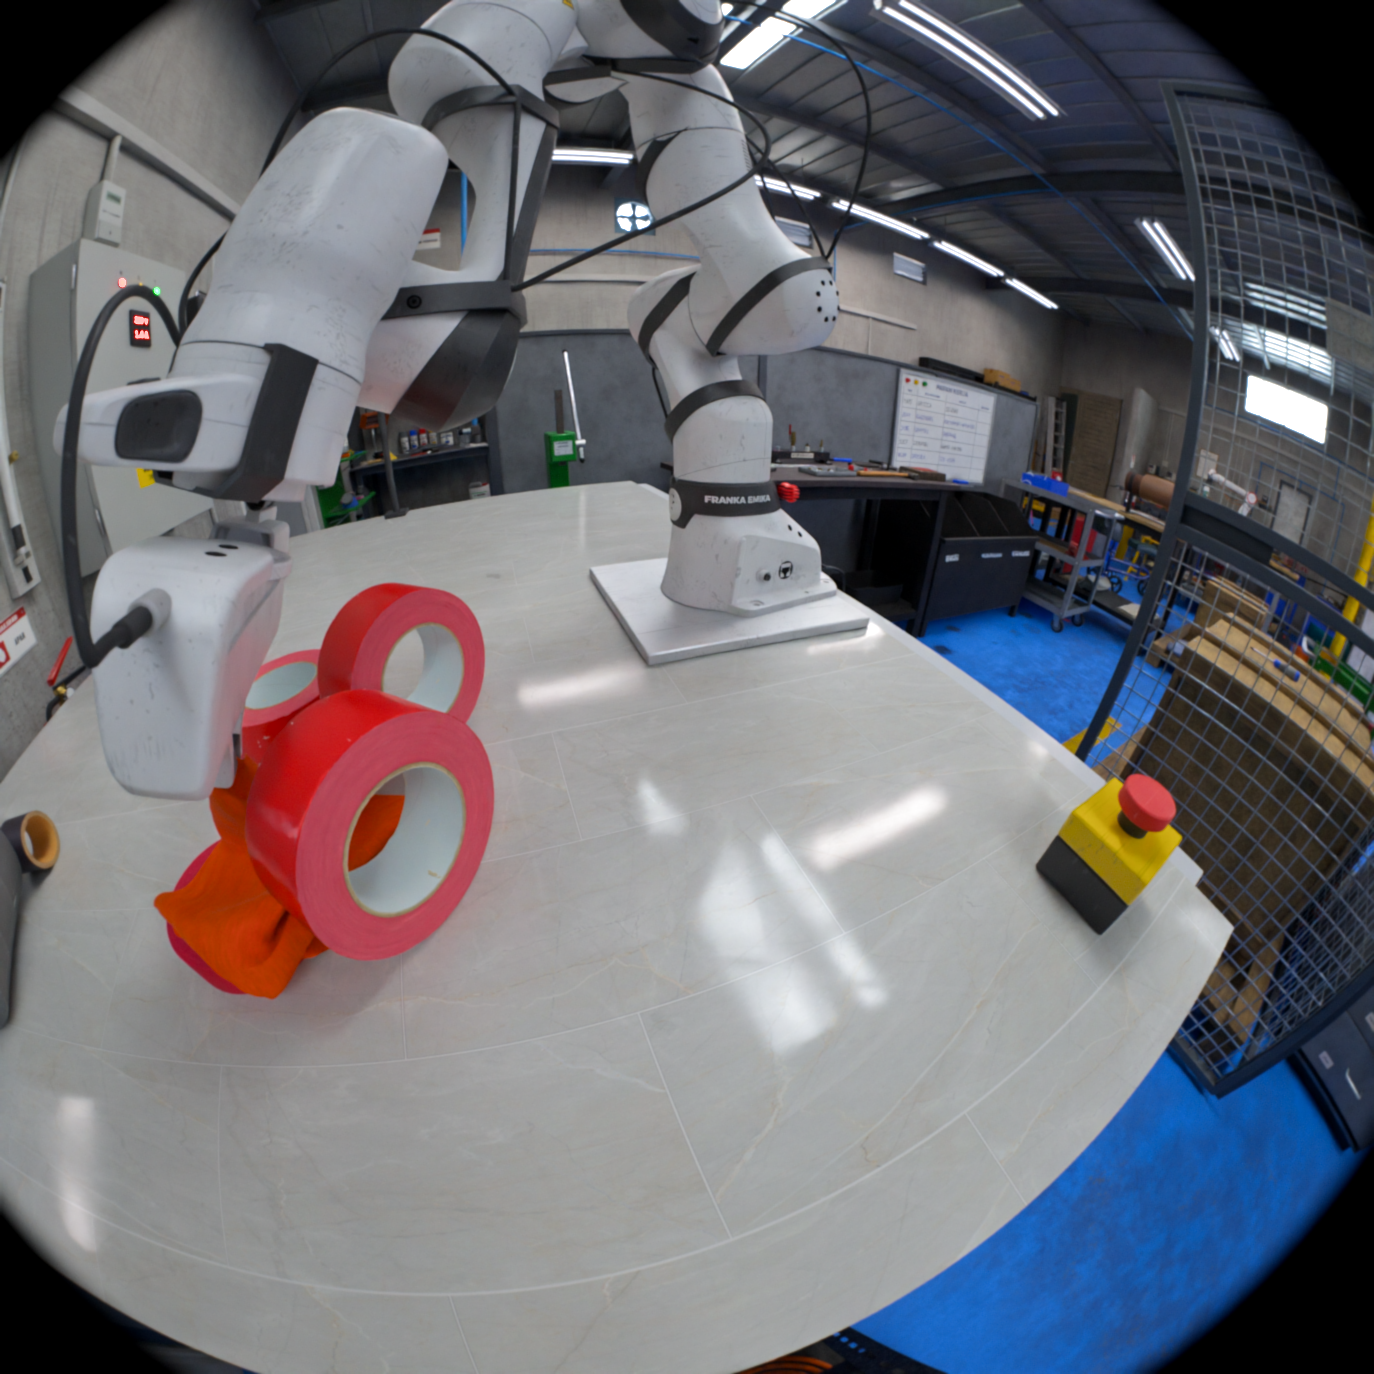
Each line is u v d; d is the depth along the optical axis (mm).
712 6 127
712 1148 147
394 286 144
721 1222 118
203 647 100
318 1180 109
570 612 582
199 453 105
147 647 89
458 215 2752
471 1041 185
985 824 291
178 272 601
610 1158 143
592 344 1632
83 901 186
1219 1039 484
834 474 1719
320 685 295
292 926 187
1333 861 345
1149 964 175
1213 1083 412
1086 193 1421
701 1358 63
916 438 2320
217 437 108
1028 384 5594
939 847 279
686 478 503
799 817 309
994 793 315
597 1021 199
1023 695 1962
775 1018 199
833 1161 137
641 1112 162
